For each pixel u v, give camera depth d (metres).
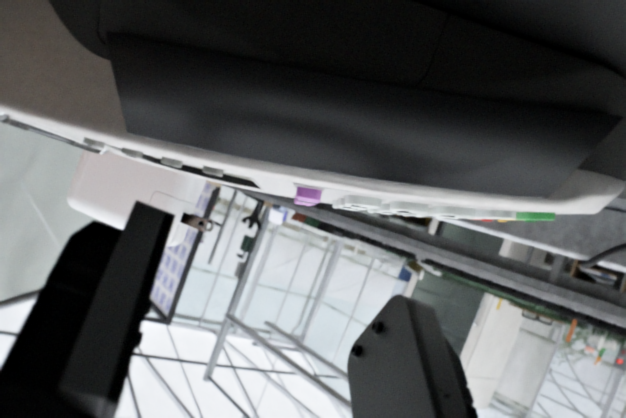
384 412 0.079
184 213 0.274
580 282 1.487
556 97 0.101
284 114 0.092
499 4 0.101
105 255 0.066
